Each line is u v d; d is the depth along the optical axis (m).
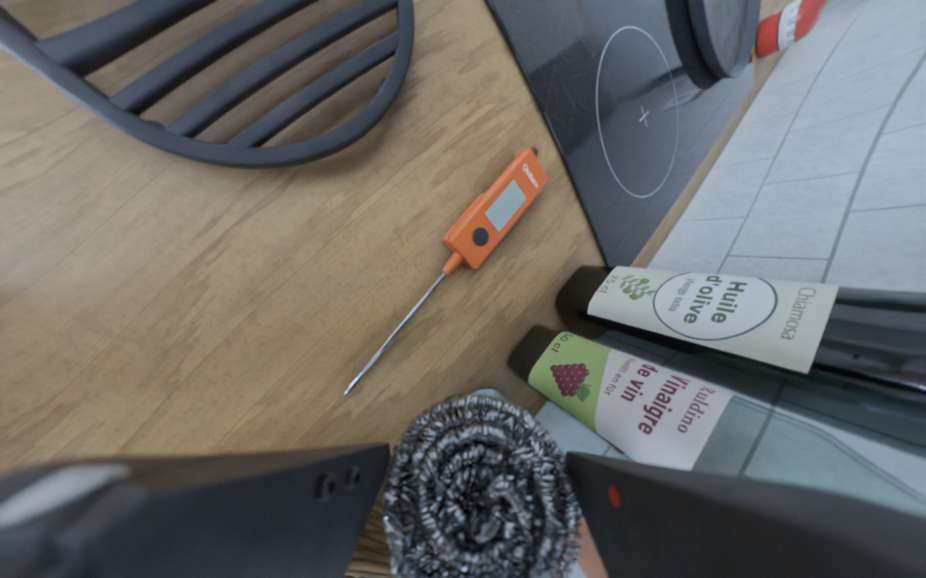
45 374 0.090
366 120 0.118
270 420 0.141
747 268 0.213
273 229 0.124
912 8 0.306
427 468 0.083
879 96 0.237
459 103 0.154
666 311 0.145
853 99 0.255
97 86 0.081
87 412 0.098
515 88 0.169
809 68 0.349
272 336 0.133
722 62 0.288
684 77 0.258
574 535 0.071
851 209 0.182
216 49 0.086
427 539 0.073
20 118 0.075
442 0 0.135
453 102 0.152
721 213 0.276
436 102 0.147
